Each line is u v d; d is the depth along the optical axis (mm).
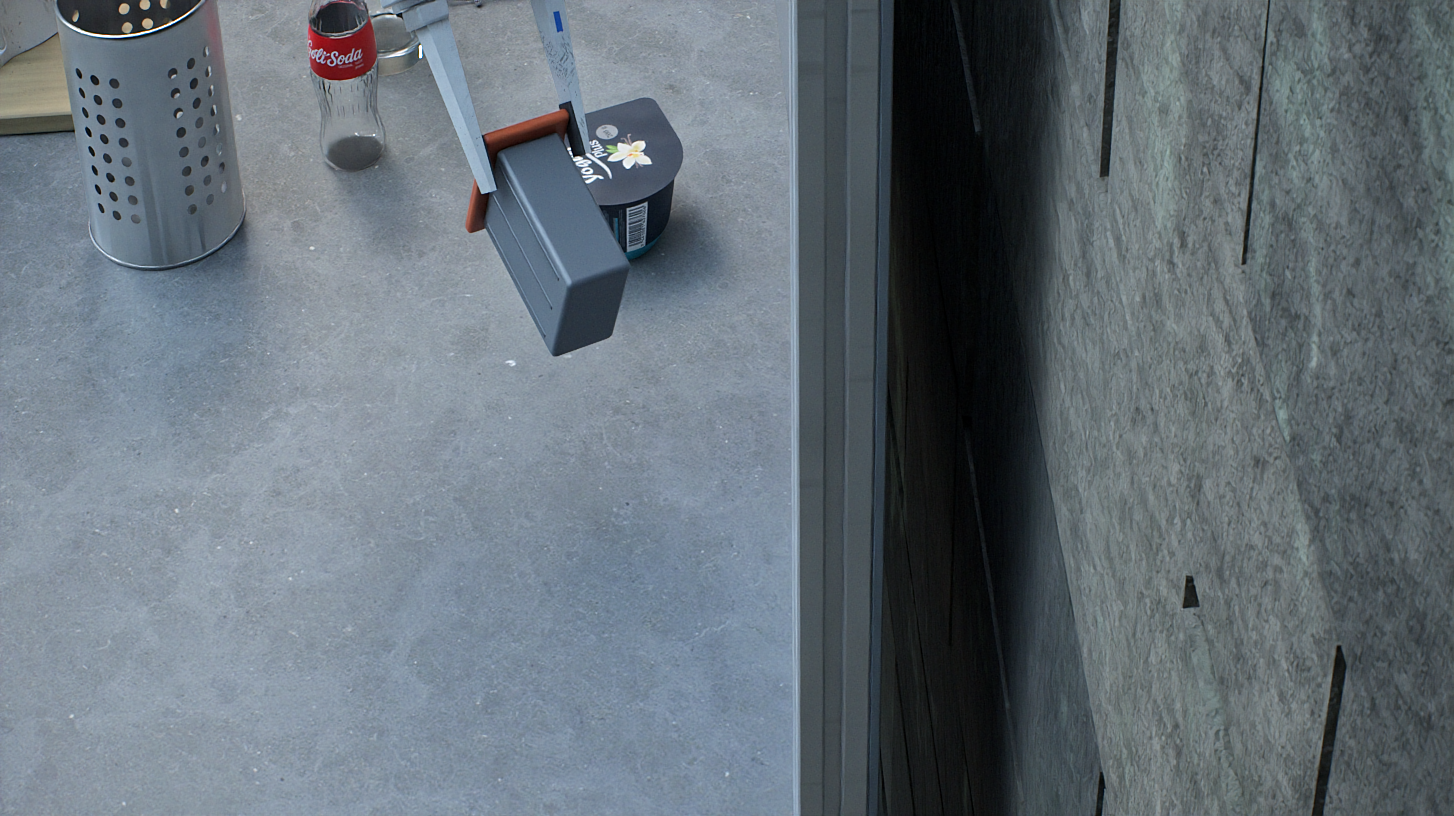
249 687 1727
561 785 1665
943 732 1951
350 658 1743
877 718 1515
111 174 2091
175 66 1941
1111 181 1155
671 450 1876
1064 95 1262
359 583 1791
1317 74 774
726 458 1869
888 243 1334
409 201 2078
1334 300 768
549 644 1749
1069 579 1312
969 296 1659
